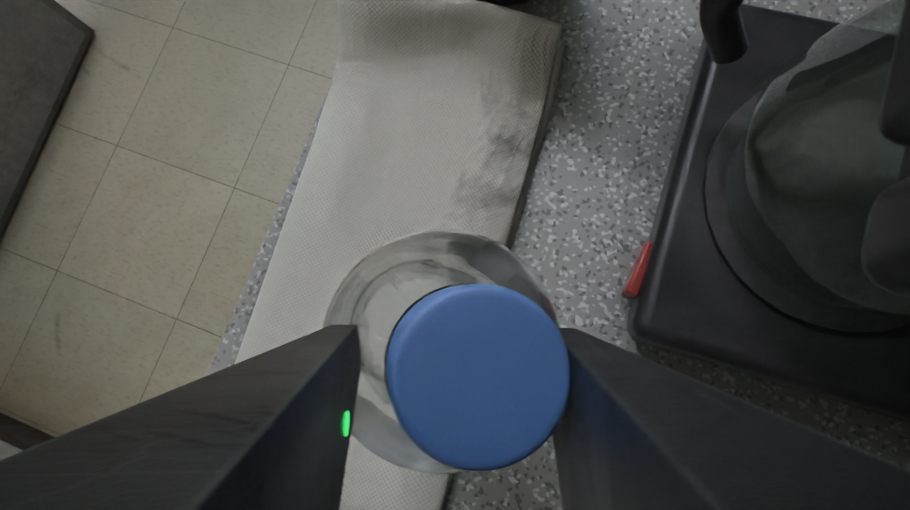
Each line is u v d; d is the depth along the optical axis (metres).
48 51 1.316
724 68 0.314
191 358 1.257
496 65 0.343
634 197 0.343
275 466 0.061
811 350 0.285
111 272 1.311
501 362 0.092
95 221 1.337
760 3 0.356
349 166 0.351
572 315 0.335
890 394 0.278
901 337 0.282
